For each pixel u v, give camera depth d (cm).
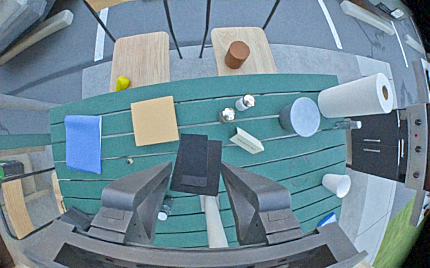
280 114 43.2
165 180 11.9
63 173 42.3
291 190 44.3
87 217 41.5
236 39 72.6
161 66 71.6
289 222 5.7
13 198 41.4
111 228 5.2
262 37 73.0
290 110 36.0
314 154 44.6
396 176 60.0
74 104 42.5
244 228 8.7
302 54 120.2
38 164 113.0
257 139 44.0
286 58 119.6
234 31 72.6
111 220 5.6
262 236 5.6
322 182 44.2
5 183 38.2
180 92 43.4
